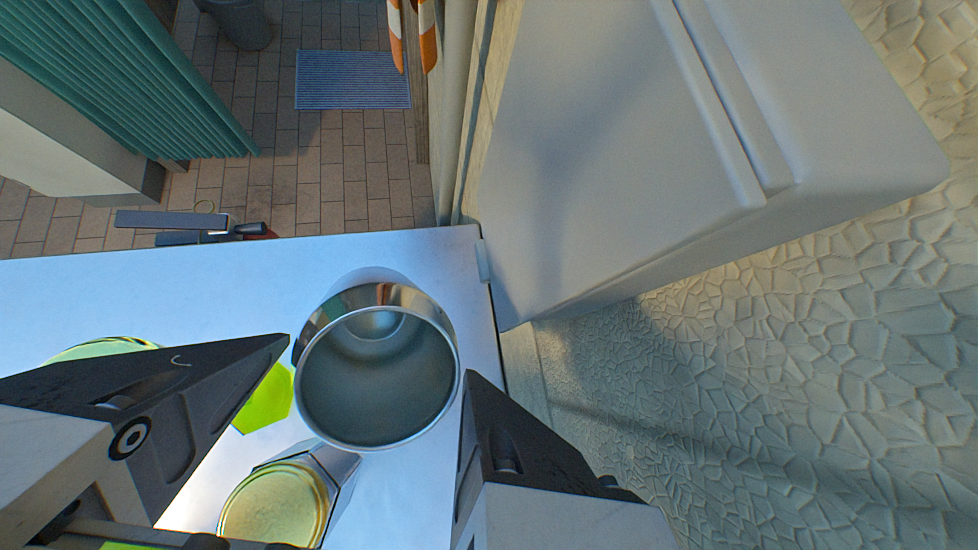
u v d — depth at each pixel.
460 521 0.077
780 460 0.071
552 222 0.075
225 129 0.991
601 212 0.054
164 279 0.312
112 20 0.653
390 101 1.523
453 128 0.339
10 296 0.288
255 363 0.100
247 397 0.100
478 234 0.379
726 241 0.053
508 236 0.113
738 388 0.079
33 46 0.672
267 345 0.106
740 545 0.083
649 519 0.065
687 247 0.055
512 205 0.104
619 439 0.135
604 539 0.059
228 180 1.284
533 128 0.080
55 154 0.907
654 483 0.115
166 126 0.928
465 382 0.121
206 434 0.083
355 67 1.554
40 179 0.990
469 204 0.460
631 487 0.130
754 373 0.075
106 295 0.300
